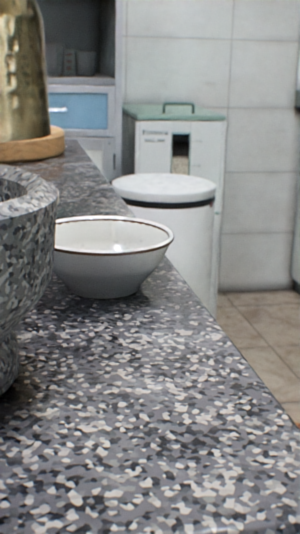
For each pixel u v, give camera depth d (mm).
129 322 468
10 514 277
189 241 2066
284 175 2961
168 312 488
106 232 566
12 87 606
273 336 2614
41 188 351
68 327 457
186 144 2767
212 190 2092
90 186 892
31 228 327
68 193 848
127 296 515
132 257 484
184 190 2031
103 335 447
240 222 2982
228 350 430
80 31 2621
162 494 292
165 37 2701
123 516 278
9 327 348
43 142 1063
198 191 2043
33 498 287
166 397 372
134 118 2445
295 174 2970
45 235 343
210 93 2798
